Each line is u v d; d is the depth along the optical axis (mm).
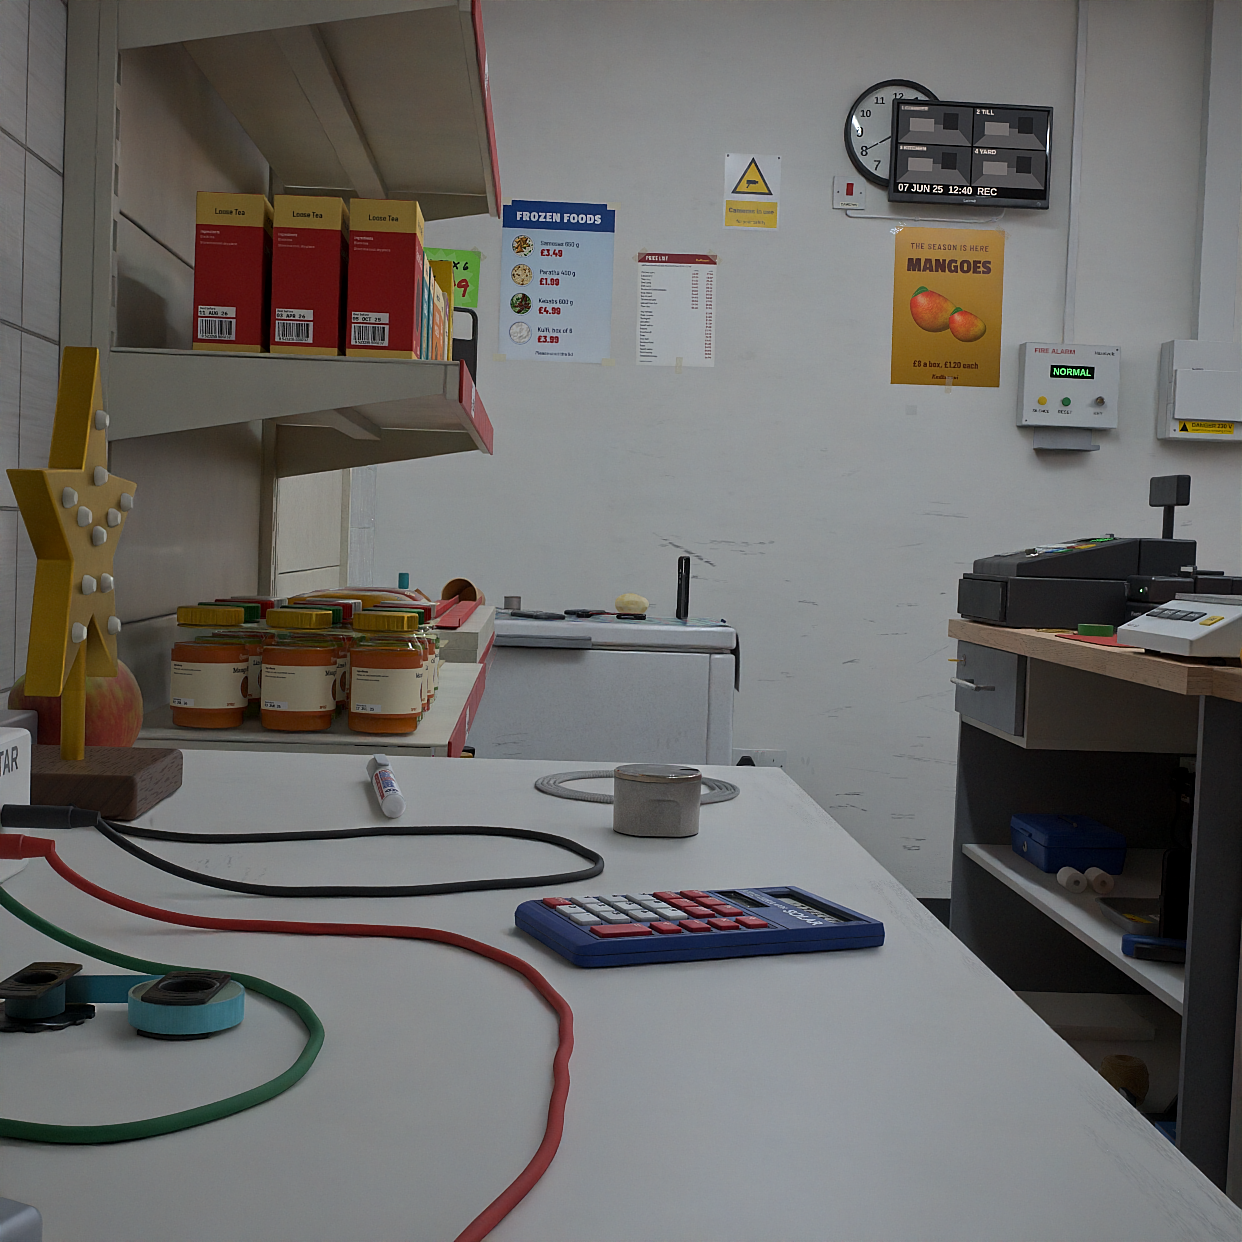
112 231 1523
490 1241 342
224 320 1570
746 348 4529
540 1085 441
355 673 1592
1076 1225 361
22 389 1419
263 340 1595
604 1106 426
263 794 905
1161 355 4583
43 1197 355
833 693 4587
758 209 4511
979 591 3433
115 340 1548
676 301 4512
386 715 1587
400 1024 491
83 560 832
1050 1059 480
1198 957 2326
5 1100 414
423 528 4507
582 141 4479
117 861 711
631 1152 395
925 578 4585
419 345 1662
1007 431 4577
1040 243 4557
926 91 4485
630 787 816
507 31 4455
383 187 2424
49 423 1501
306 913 628
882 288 4541
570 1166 385
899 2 4506
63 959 549
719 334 4523
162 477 1845
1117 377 4526
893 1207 367
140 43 1516
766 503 4552
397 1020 495
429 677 1790
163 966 528
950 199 4469
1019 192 4476
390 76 1875
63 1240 334
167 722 1644
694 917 605
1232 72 4512
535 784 965
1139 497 4606
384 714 1587
